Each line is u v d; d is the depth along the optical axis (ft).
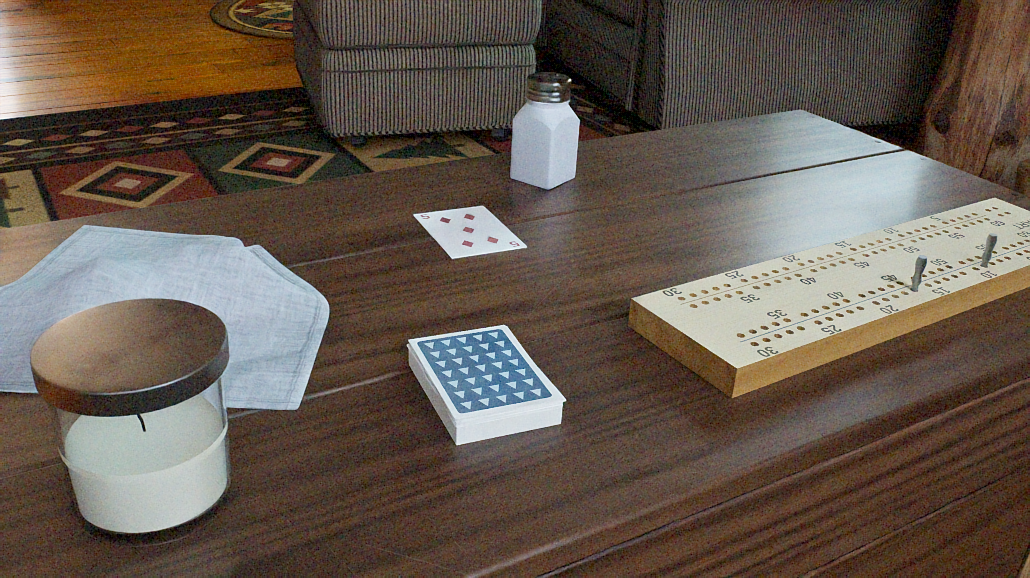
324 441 1.700
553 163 2.815
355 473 1.624
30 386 1.795
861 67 7.905
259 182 6.722
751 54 7.579
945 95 7.293
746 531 1.764
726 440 1.761
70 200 6.282
